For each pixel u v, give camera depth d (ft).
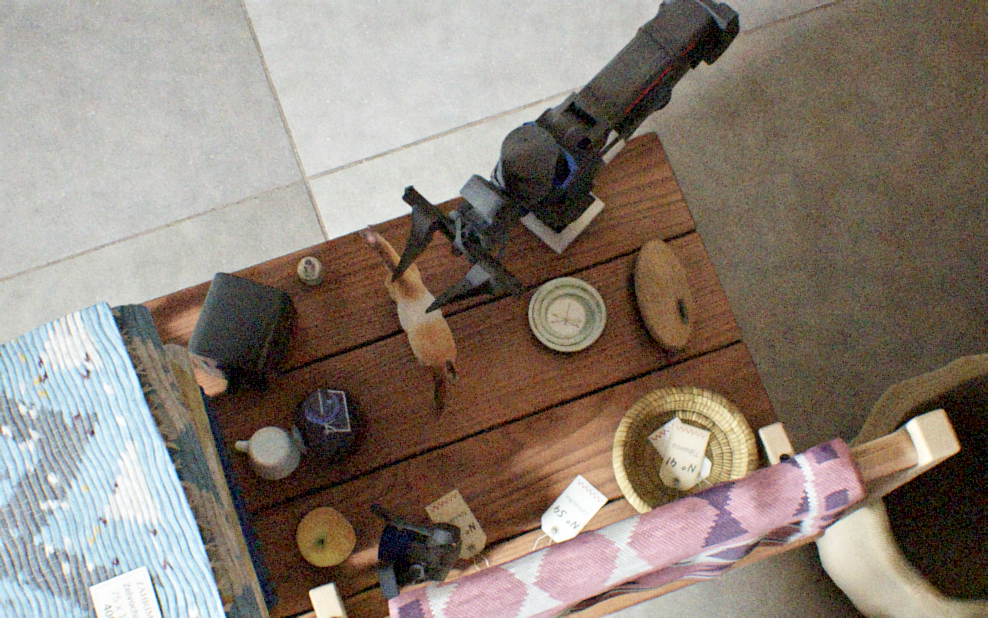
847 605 8.029
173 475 5.122
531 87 8.750
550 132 5.867
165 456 5.140
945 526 8.111
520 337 6.614
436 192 8.585
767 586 8.049
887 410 6.848
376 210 8.553
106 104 8.694
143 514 5.096
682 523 4.551
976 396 7.400
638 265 6.549
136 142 8.638
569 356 6.595
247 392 6.537
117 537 5.079
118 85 8.725
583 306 6.622
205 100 8.708
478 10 8.868
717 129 8.701
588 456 6.484
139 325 5.341
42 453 5.147
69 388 5.207
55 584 5.037
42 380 5.213
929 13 8.898
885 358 8.371
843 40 8.850
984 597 7.955
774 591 8.043
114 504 5.103
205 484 5.200
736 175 8.632
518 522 6.410
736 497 4.576
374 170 8.614
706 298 6.668
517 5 8.879
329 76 8.752
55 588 5.034
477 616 4.486
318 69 8.762
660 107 6.197
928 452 4.597
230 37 8.809
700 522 4.559
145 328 5.348
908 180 8.636
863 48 8.838
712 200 8.592
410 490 6.438
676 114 8.722
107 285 8.420
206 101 8.707
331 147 8.642
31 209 8.529
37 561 5.052
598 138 5.869
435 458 6.474
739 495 4.578
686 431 6.480
